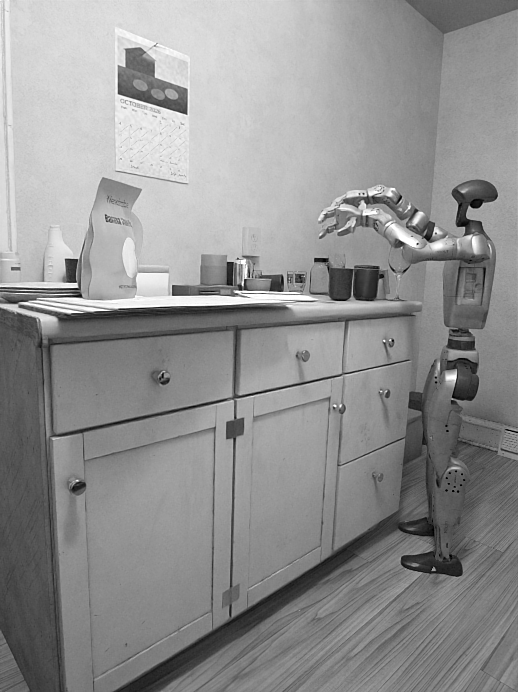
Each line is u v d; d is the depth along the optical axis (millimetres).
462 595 1440
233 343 1084
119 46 1394
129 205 1054
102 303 838
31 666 1021
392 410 1609
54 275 1259
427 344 2961
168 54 1510
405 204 1609
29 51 1230
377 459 1584
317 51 1991
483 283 1433
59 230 1261
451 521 1504
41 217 1314
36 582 919
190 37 1559
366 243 2436
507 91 2485
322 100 2055
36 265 1323
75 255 1396
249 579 1216
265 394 1153
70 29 1293
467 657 1197
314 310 1219
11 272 1147
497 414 2675
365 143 2315
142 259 1553
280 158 1926
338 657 1191
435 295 2894
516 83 2449
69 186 1355
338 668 1156
